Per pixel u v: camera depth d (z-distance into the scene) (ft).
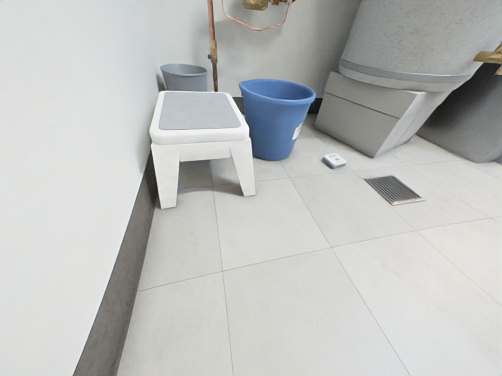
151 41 2.630
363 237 1.755
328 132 3.361
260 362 1.059
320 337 1.166
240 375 1.017
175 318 1.166
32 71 0.724
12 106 0.635
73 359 0.767
